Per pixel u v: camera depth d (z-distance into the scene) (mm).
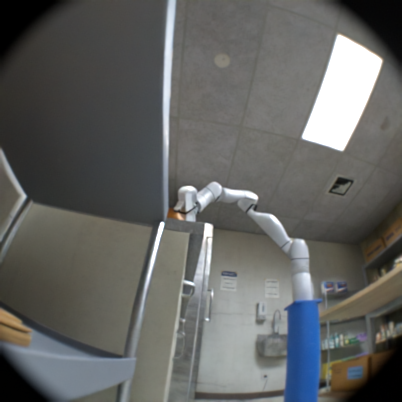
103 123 318
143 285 402
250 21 1225
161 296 465
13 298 380
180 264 522
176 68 1626
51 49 210
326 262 3058
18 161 398
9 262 440
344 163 2107
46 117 307
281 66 1483
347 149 1962
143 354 372
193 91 1787
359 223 2865
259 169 2380
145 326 415
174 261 526
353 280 2844
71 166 398
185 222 603
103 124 319
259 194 2678
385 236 2295
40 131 331
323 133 1897
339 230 3056
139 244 545
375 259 2383
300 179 2400
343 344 1919
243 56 1477
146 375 341
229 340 2270
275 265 2988
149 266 431
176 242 561
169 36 225
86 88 268
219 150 2259
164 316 435
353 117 1669
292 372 612
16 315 314
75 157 378
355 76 1348
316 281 2838
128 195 448
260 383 1890
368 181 2220
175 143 2254
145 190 430
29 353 60
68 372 92
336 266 3015
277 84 1619
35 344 169
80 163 390
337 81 1448
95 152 366
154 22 195
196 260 705
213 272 2857
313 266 3004
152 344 390
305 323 719
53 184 449
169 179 2671
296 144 2054
